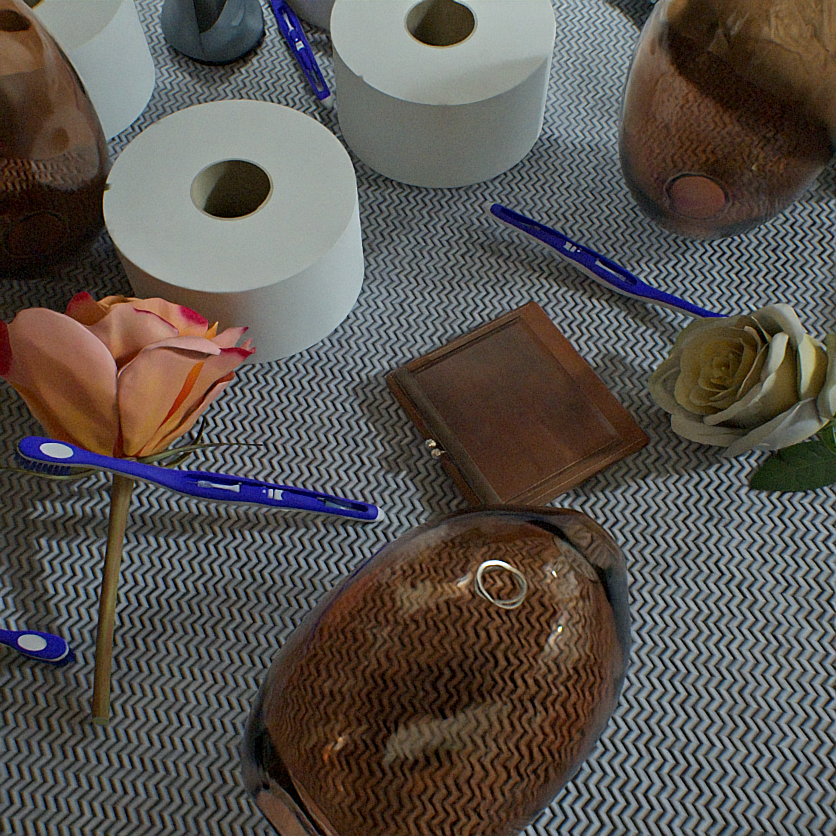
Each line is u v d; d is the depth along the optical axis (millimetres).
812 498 537
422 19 644
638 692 484
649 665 491
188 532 527
